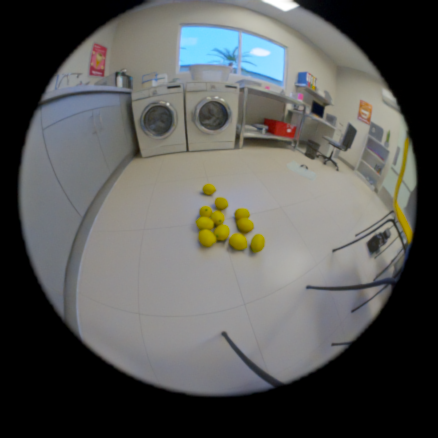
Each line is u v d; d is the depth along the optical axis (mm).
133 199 758
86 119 361
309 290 331
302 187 953
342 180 1177
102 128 541
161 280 394
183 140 1320
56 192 197
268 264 470
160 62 914
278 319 262
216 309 323
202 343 200
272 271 441
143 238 540
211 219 618
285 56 1025
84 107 298
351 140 1013
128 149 1071
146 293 333
